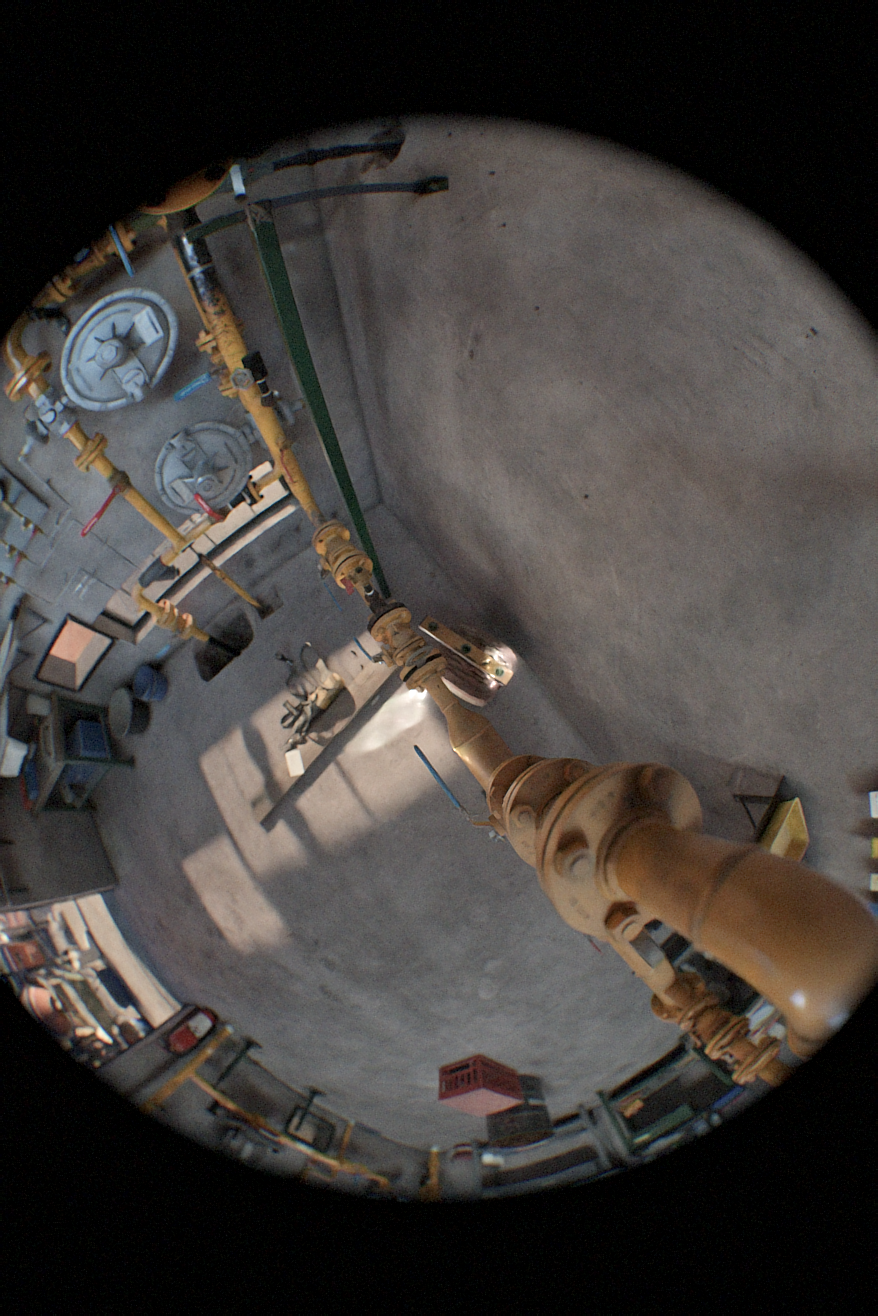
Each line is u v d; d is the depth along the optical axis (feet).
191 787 3.944
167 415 1.754
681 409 0.783
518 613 3.701
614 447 1.262
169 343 0.873
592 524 1.817
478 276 0.853
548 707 4.309
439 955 3.209
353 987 2.951
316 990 2.872
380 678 4.389
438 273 0.956
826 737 0.728
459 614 4.747
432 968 3.125
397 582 4.933
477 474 2.552
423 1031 2.607
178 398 1.330
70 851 2.252
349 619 4.761
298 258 0.999
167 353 0.943
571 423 1.376
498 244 0.571
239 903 3.360
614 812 0.605
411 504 4.425
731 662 1.324
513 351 1.238
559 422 1.439
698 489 0.991
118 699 3.867
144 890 3.151
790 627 0.844
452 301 1.140
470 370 1.619
